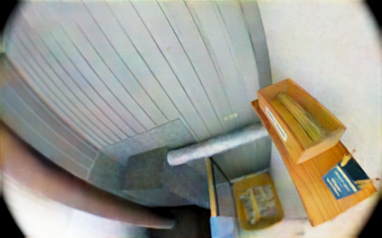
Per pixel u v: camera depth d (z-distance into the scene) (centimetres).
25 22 24.1
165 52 46.0
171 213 72.3
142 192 65.4
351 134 15.2
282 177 76.1
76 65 44.7
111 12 33.1
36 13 24.1
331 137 16.3
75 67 44.7
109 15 33.6
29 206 26.7
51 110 58.2
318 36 16.9
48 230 28.8
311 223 13.1
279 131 28.2
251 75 52.1
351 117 14.7
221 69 50.5
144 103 60.6
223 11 35.7
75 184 30.4
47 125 53.2
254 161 106.1
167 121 68.9
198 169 106.0
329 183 14.5
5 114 28.6
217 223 48.1
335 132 16.2
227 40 43.2
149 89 55.7
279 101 34.2
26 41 29.7
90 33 36.5
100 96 56.7
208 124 71.2
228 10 35.3
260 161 107.6
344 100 15.8
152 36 41.5
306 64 24.8
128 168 79.3
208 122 70.2
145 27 38.5
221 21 38.6
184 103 61.4
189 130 74.0
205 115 66.8
